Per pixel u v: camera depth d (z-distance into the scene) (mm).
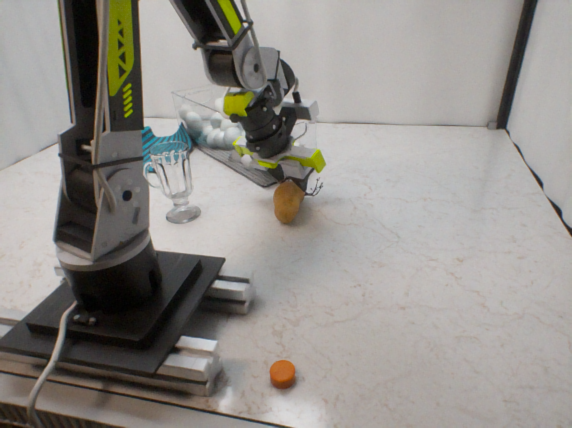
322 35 1041
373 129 1085
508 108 1003
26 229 718
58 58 1100
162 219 725
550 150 751
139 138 414
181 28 1114
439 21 963
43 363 451
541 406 387
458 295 521
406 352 447
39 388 369
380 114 1110
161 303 445
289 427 382
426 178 815
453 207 712
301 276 568
